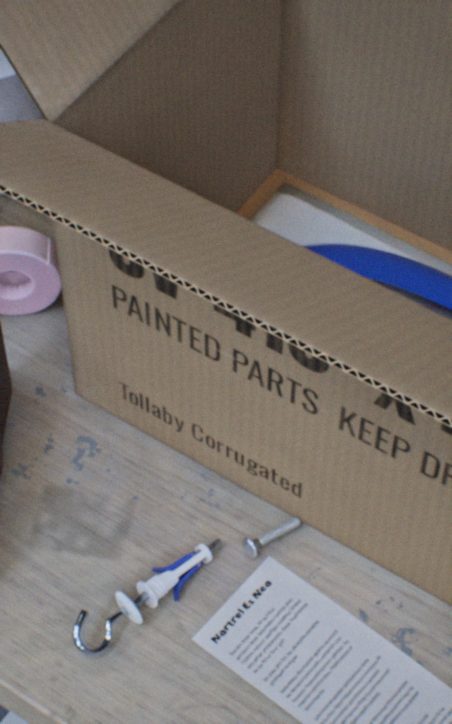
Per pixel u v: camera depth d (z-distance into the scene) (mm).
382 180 1130
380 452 894
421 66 1031
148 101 959
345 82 1083
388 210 1150
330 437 914
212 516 1010
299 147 1159
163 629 960
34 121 852
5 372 1038
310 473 955
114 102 922
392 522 938
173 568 970
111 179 802
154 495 1019
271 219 1156
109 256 919
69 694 933
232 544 997
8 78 1133
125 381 1014
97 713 925
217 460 1014
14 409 1062
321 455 933
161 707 928
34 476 1028
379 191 1141
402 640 955
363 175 1139
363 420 882
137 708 927
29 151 798
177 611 967
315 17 1056
